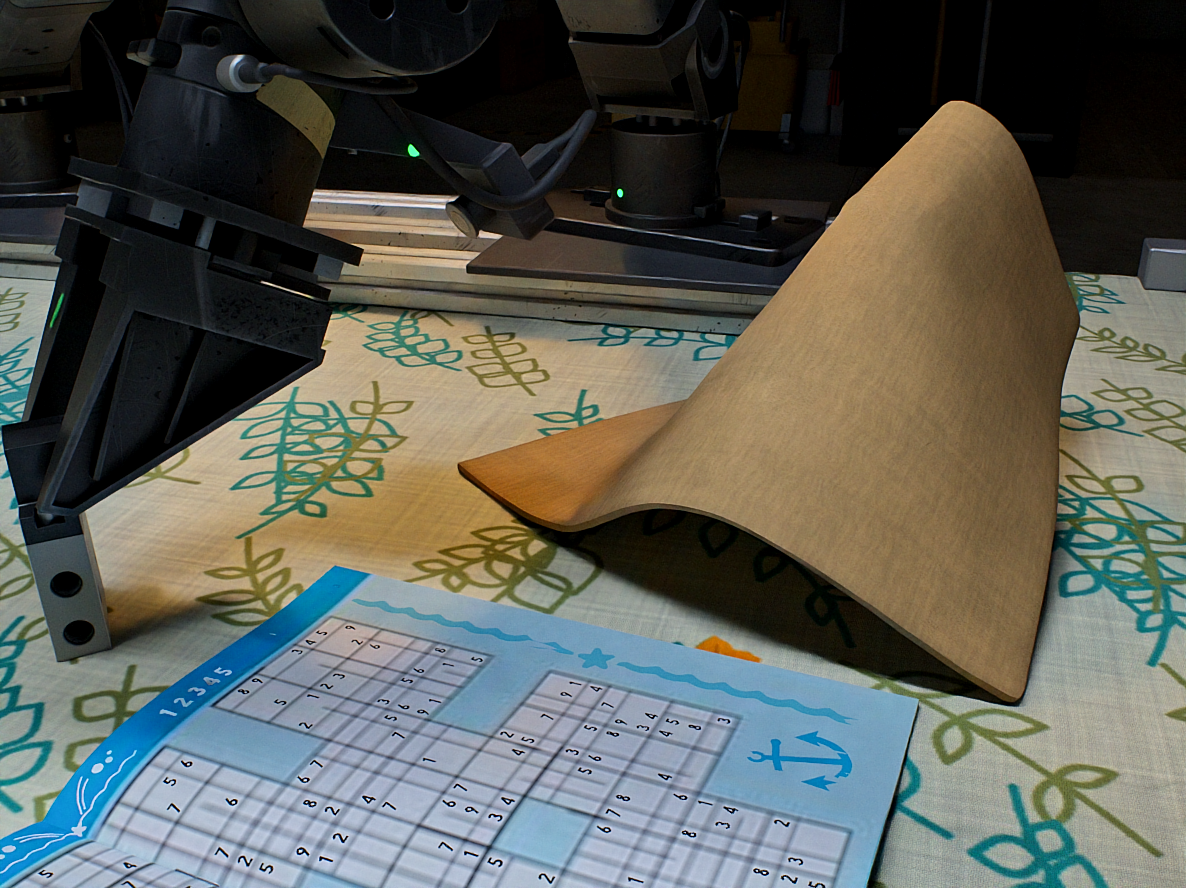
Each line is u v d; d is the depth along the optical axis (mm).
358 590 418
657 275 641
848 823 302
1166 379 592
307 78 324
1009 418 412
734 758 330
